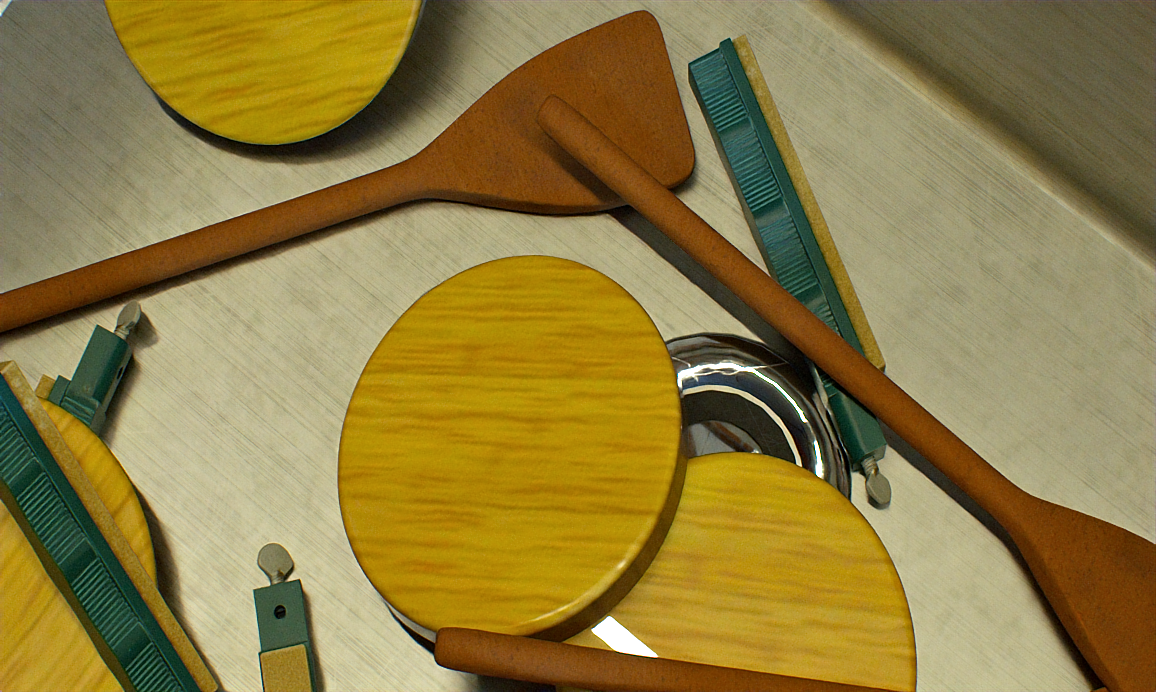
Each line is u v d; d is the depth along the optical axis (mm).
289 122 710
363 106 707
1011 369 701
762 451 692
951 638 679
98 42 733
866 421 683
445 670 679
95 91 729
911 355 703
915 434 674
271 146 723
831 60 729
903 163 720
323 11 699
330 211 708
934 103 724
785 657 659
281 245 714
